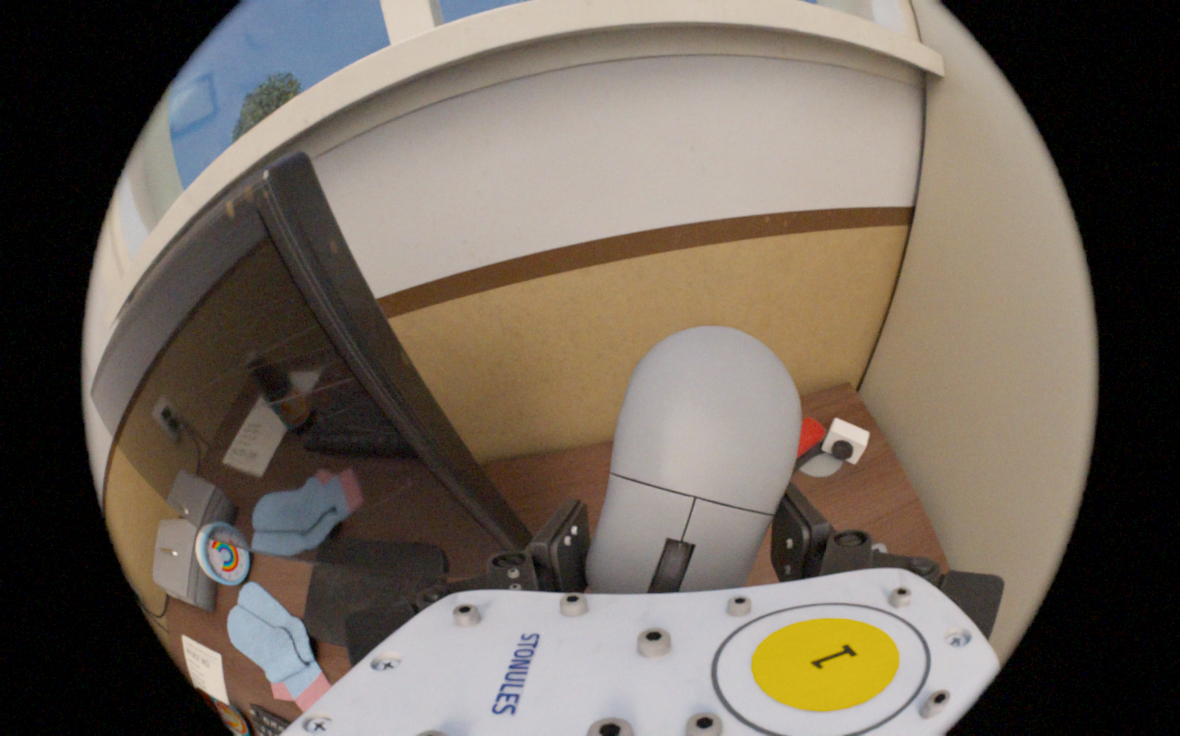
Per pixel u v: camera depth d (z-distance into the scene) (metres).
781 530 0.108
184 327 0.094
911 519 0.322
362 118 0.212
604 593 0.113
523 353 0.393
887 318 0.404
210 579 0.354
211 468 0.170
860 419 0.435
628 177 0.283
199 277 0.082
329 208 0.097
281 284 0.091
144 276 0.217
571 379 0.426
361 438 0.144
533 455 0.515
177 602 0.312
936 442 0.333
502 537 0.216
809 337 0.427
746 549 0.104
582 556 0.123
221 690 0.202
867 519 0.342
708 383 0.114
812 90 0.230
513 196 0.283
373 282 0.314
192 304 0.089
